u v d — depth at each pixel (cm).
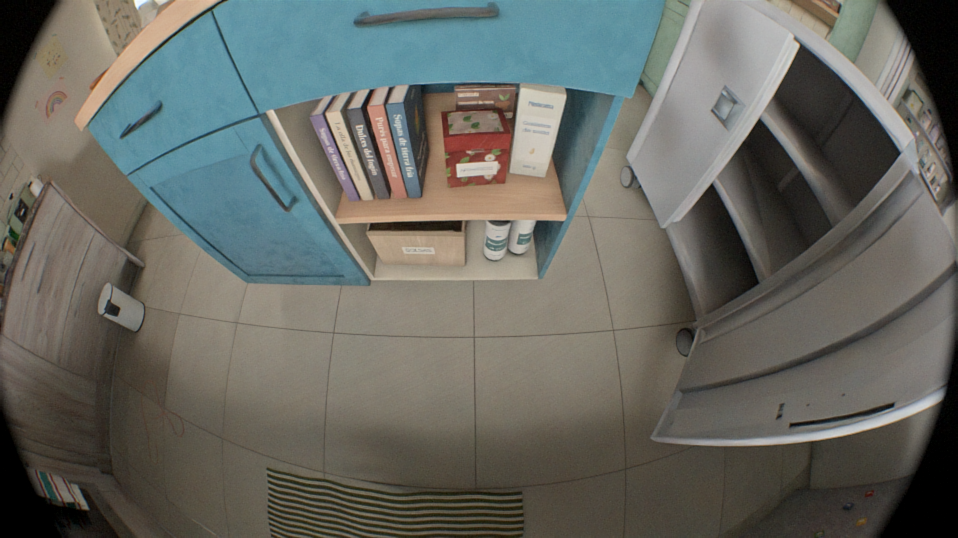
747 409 31.2
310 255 65.0
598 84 27.4
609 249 97.6
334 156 44.9
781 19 18.1
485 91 61.9
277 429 67.2
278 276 74.6
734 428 31.4
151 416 58.5
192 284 90.2
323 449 65.9
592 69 25.7
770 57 26.5
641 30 20.0
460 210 54.6
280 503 54.3
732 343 48.2
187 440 58.4
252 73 22.7
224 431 63.7
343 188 52.5
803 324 26.6
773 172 64.8
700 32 44.8
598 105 35.5
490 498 60.1
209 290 89.1
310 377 76.2
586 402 73.3
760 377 34.1
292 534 49.3
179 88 19.9
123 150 23.1
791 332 29.3
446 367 79.1
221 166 35.7
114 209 87.7
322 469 62.8
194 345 77.4
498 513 57.9
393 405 73.6
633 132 134.0
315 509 55.5
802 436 15.3
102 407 45.0
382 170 50.1
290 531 49.8
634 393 73.5
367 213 54.5
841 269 19.7
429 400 74.6
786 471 45.7
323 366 78.1
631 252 97.0
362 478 62.6
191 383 69.9
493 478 63.9
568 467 64.4
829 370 16.7
